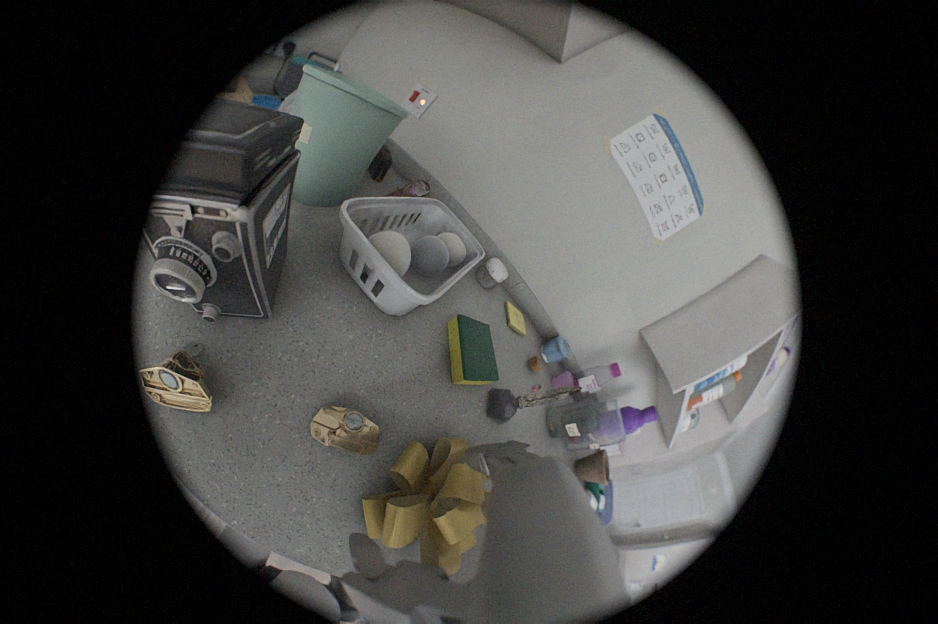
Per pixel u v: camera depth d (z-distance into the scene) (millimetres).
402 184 385
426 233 346
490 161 346
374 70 195
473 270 431
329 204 192
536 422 334
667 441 422
